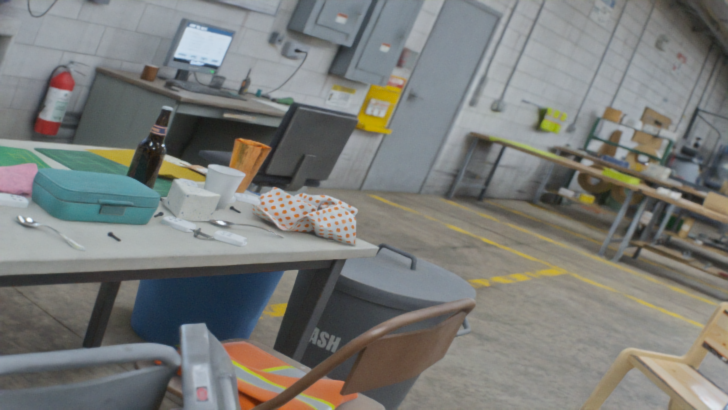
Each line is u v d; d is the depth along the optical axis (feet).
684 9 34.412
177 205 5.214
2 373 2.285
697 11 34.075
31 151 5.813
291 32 17.225
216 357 3.552
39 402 2.467
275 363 5.365
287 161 12.538
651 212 31.559
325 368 4.003
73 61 12.980
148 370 2.889
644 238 24.349
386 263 7.279
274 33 16.763
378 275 6.909
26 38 12.369
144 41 14.349
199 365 3.029
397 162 23.104
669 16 35.348
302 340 6.152
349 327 6.855
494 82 25.173
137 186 4.811
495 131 26.810
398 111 21.814
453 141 24.951
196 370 2.984
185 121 15.971
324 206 5.920
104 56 13.825
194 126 16.230
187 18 14.847
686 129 46.410
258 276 8.092
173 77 15.343
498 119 26.569
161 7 14.235
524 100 27.240
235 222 5.561
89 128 13.843
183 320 8.069
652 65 36.333
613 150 35.928
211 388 2.835
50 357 2.436
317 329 6.983
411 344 4.304
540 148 30.365
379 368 4.172
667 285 21.393
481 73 24.285
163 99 12.840
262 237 5.370
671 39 36.975
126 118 13.310
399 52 19.717
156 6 14.134
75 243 4.039
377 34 18.657
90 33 13.331
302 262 5.692
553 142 31.079
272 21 16.618
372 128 20.777
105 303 7.368
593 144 34.709
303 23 16.780
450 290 7.127
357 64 18.660
